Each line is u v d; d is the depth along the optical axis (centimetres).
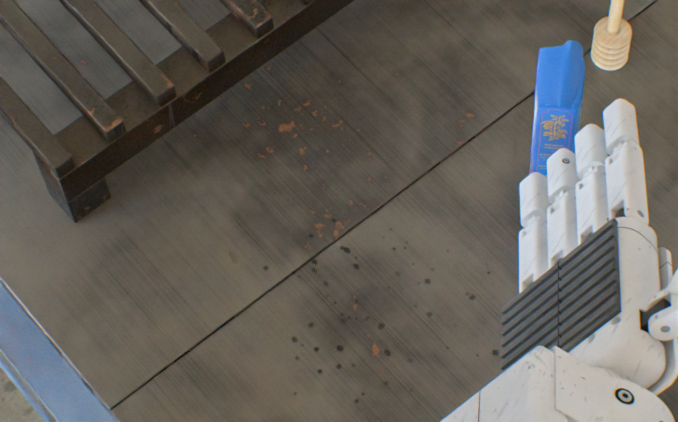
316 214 95.9
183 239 95.6
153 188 97.1
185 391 91.4
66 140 93.2
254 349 92.3
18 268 95.2
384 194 96.2
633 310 72.7
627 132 82.0
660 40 100.0
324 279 94.0
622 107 83.3
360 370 91.4
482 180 96.3
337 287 93.7
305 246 95.0
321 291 93.7
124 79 100.6
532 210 85.3
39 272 95.1
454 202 95.8
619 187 79.4
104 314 93.7
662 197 95.3
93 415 154.5
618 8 94.9
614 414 68.4
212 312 93.4
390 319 92.7
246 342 92.5
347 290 93.6
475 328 92.2
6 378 179.8
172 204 96.6
